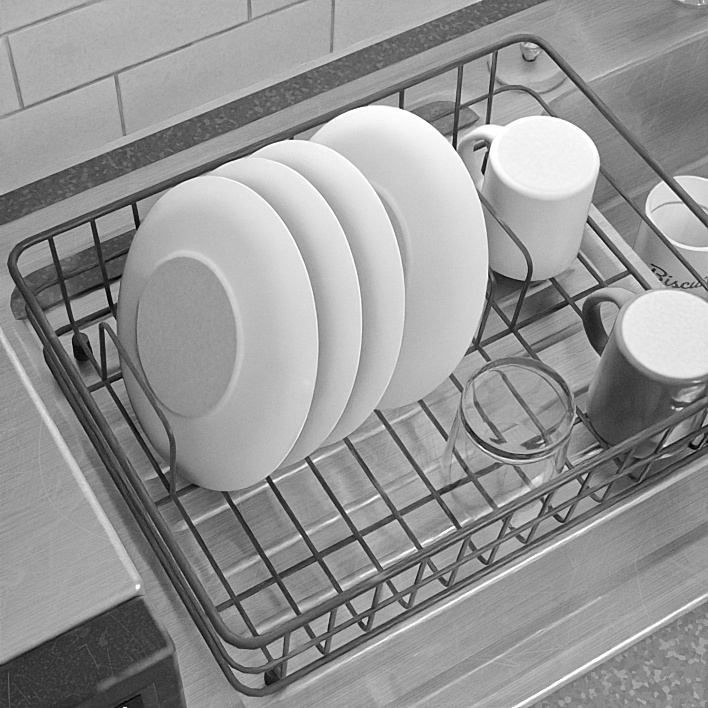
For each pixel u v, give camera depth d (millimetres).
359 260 845
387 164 890
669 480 967
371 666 891
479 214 857
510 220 980
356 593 782
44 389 987
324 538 938
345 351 833
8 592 597
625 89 1196
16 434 639
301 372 824
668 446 896
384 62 1173
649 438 844
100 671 581
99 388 973
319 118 972
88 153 1104
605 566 934
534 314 1043
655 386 879
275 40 1121
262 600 913
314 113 1136
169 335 888
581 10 1210
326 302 833
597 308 970
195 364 871
